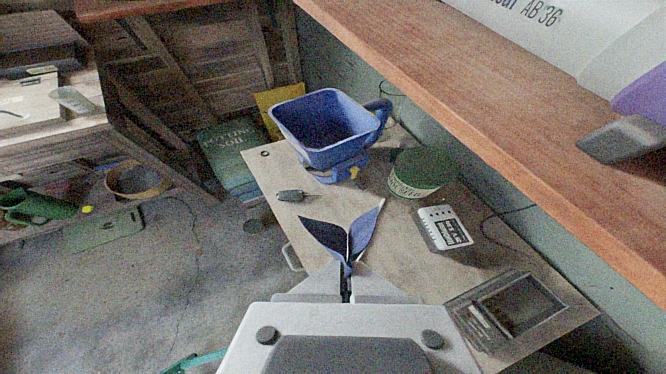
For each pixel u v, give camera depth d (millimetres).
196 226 1362
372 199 594
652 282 132
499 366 422
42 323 1109
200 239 1323
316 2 290
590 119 188
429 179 485
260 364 61
